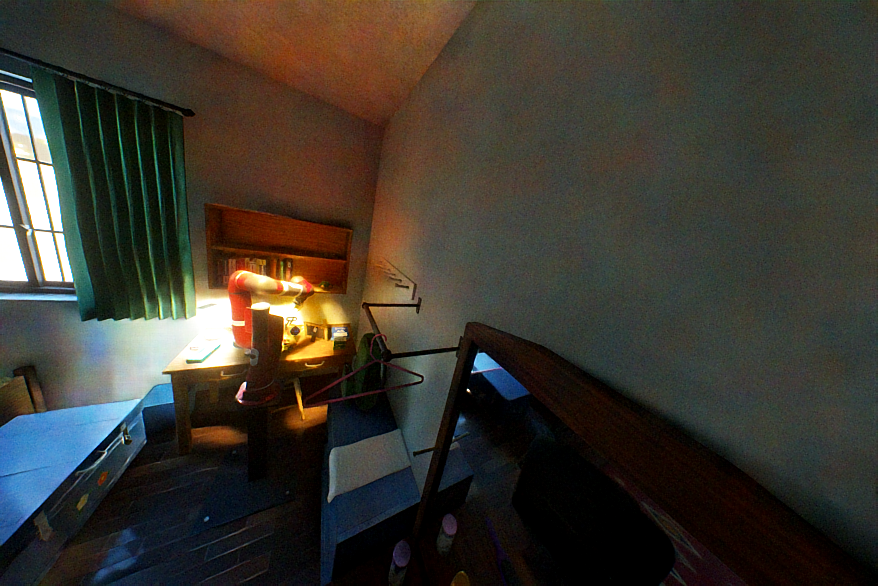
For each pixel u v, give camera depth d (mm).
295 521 1299
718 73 272
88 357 1518
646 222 323
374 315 1789
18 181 1266
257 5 965
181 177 1429
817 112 215
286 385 2224
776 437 222
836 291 201
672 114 306
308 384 2317
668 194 304
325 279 2089
